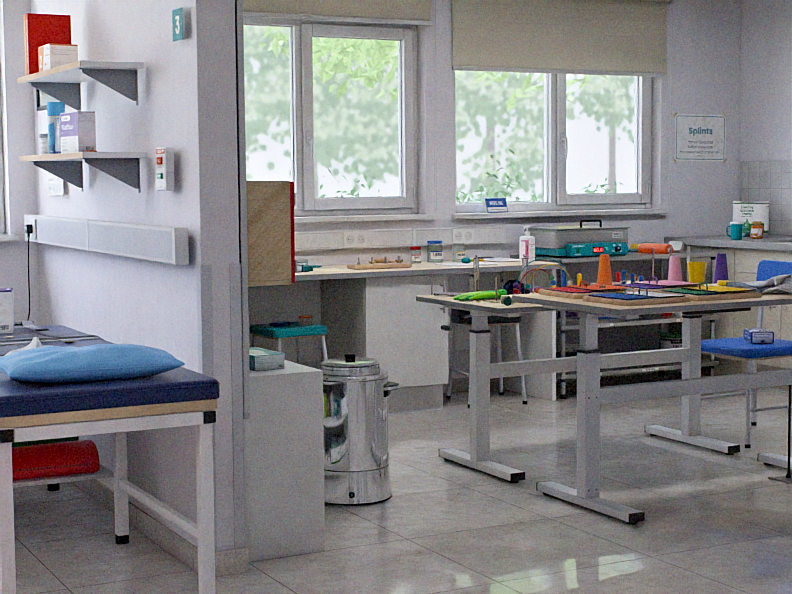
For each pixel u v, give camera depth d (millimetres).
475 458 5988
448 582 4370
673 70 8802
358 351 7364
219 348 4408
